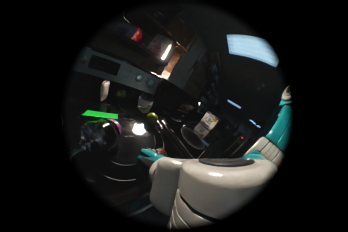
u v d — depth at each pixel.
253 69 0.749
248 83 1.238
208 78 1.821
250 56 0.573
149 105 0.341
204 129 0.777
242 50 0.608
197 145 0.369
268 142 0.056
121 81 0.314
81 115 0.093
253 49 0.402
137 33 0.318
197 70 1.412
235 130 4.781
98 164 0.063
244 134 4.084
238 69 1.144
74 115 0.068
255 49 0.368
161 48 0.557
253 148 0.073
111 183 0.053
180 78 1.419
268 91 0.733
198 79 1.637
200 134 0.557
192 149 0.311
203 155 0.302
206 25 0.558
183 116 0.774
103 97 0.205
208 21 0.451
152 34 0.515
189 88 1.659
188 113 1.031
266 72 0.493
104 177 0.052
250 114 2.631
